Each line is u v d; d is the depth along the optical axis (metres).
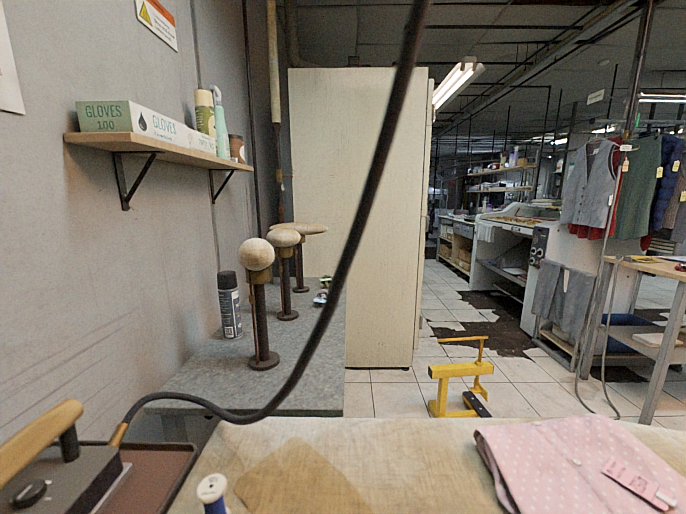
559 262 2.390
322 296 1.290
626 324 2.421
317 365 0.830
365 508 0.336
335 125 1.725
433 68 3.373
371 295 1.976
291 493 0.353
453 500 0.345
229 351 0.905
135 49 0.797
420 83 1.666
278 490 0.357
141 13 0.811
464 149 8.724
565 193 2.191
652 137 1.820
